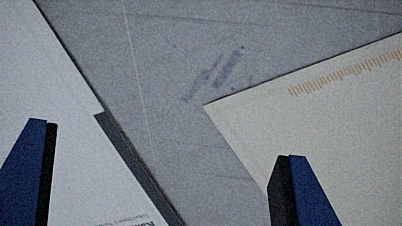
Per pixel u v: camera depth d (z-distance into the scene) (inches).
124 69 14.24
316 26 13.06
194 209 15.53
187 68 13.97
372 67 13.15
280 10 13.05
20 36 14.25
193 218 15.65
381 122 13.62
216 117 14.27
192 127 14.57
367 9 12.72
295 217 7.03
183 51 13.81
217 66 13.82
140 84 14.33
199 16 13.41
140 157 15.16
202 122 14.47
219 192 15.19
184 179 15.21
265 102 13.91
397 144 13.78
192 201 15.44
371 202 14.50
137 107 14.60
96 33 13.99
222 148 14.67
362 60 13.13
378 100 13.43
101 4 13.67
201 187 15.22
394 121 13.56
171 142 14.83
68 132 15.09
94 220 16.09
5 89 14.90
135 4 13.54
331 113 13.74
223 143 14.60
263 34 13.33
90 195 15.77
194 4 13.32
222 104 14.11
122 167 15.24
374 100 13.45
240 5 13.15
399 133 13.66
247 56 13.60
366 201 14.51
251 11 13.17
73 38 14.13
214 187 15.15
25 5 13.92
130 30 13.82
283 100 13.81
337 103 13.62
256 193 15.02
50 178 6.83
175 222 15.69
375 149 13.92
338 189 14.50
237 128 14.29
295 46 13.32
